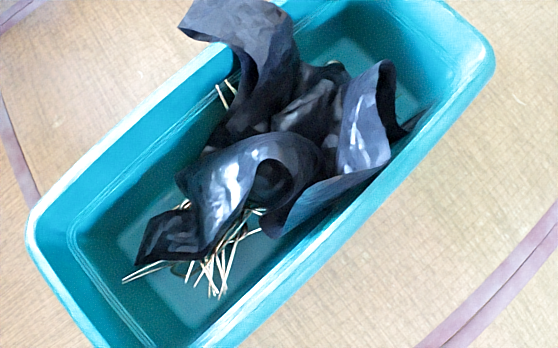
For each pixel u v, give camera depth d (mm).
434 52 391
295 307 420
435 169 467
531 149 481
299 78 453
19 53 493
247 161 316
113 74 486
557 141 486
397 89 483
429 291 429
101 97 477
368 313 421
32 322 398
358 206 283
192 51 497
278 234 333
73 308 255
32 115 467
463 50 357
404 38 414
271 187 364
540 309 424
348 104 343
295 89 449
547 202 462
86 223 341
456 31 345
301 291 425
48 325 399
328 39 471
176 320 390
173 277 415
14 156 451
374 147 296
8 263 415
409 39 408
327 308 421
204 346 253
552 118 496
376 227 447
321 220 351
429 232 447
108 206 355
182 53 496
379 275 432
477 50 336
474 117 489
